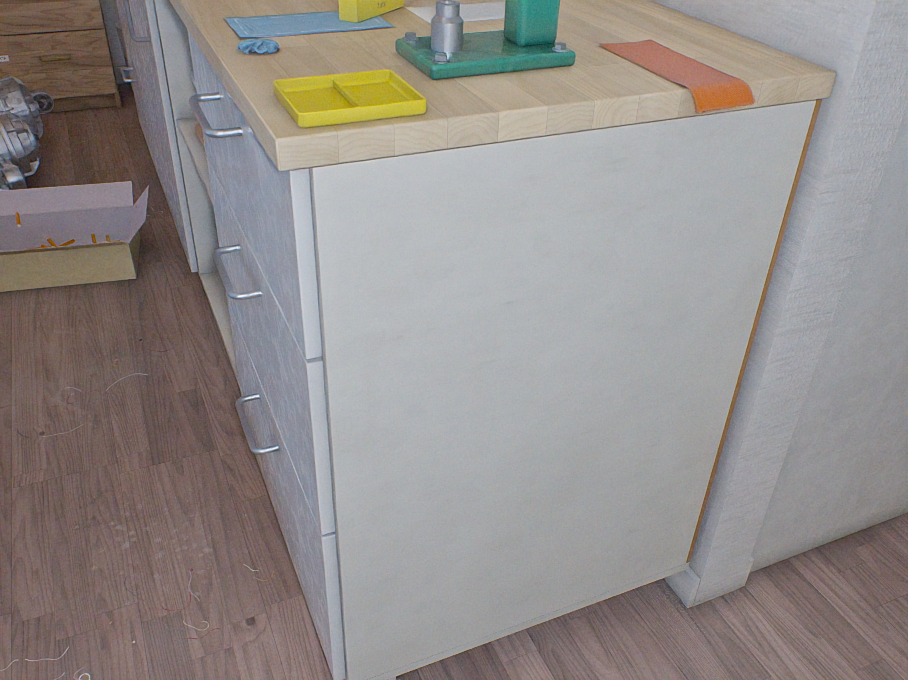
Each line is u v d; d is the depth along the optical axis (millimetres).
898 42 898
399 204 776
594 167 846
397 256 806
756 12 1006
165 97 1830
